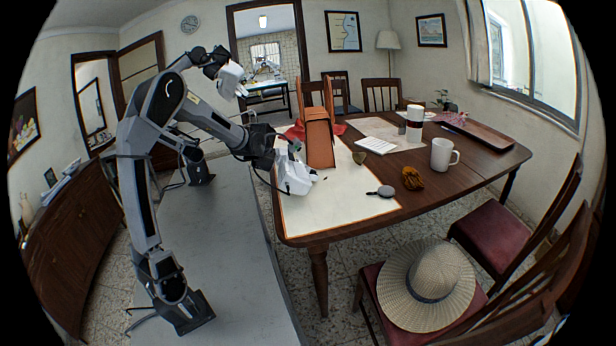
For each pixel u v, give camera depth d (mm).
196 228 511
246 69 6988
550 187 693
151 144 211
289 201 560
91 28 867
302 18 2222
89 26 797
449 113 1119
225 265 401
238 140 425
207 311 289
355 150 800
